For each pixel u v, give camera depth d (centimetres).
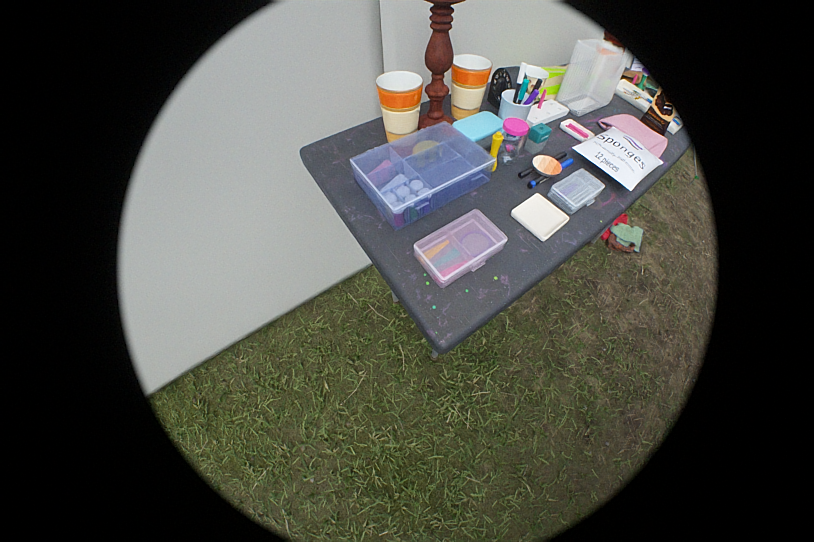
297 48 39.5
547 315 109.5
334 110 52.1
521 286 33.9
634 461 79.1
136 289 50.0
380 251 36.2
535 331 106.0
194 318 68.3
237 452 81.3
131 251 44.0
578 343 103.3
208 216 51.4
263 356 99.3
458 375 96.3
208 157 43.5
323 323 106.7
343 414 89.8
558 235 38.1
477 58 47.0
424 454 83.9
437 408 90.8
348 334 104.6
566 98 55.4
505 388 94.9
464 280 34.1
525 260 35.8
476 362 99.7
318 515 73.1
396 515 72.9
